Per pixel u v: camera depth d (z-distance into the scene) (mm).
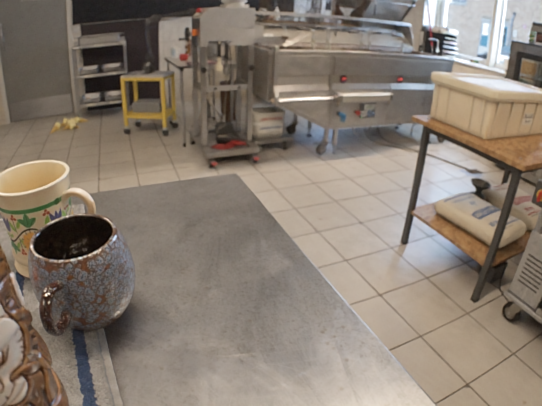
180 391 261
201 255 425
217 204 536
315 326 333
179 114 4457
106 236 334
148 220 488
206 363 289
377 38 3853
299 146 3533
